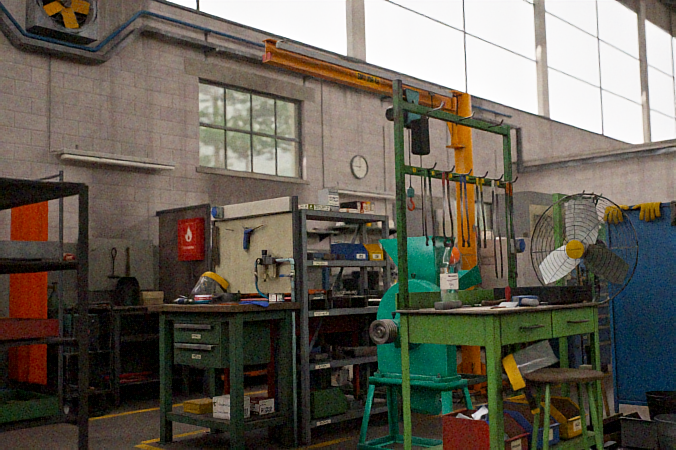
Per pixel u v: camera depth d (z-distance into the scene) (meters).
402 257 3.474
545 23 14.121
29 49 6.707
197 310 4.525
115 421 5.668
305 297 4.744
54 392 6.052
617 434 4.506
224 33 8.261
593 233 4.186
